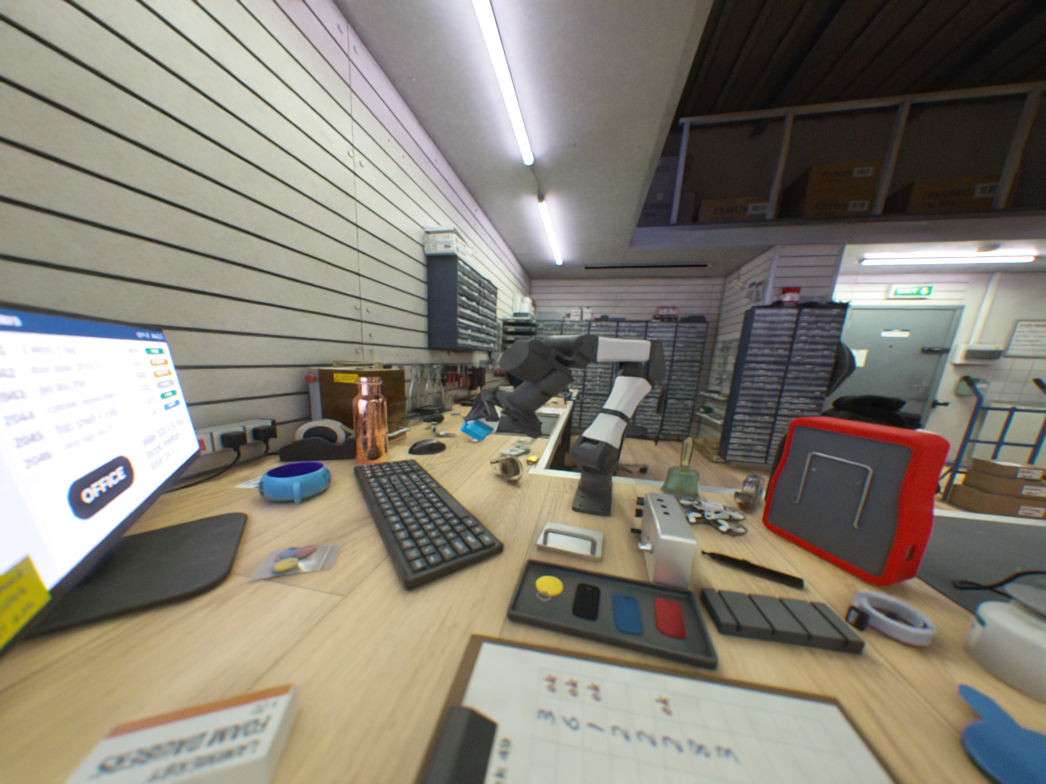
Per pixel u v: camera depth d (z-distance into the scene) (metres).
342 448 0.760
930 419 3.062
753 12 2.003
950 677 0.270
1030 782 0.196
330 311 0.908
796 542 0.462
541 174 1.549
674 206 2.479
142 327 0.433
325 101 0.827
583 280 3.446
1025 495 1.844
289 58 0.726
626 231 2.182
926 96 2.080
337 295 0.927
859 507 0.393
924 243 2.204
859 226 2.201
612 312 3.449
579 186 1.643
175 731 0.191
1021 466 1.850
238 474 0.652
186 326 0.590
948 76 2.365
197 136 0.579
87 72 0.452
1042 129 2.557
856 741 0.217
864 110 2.723
